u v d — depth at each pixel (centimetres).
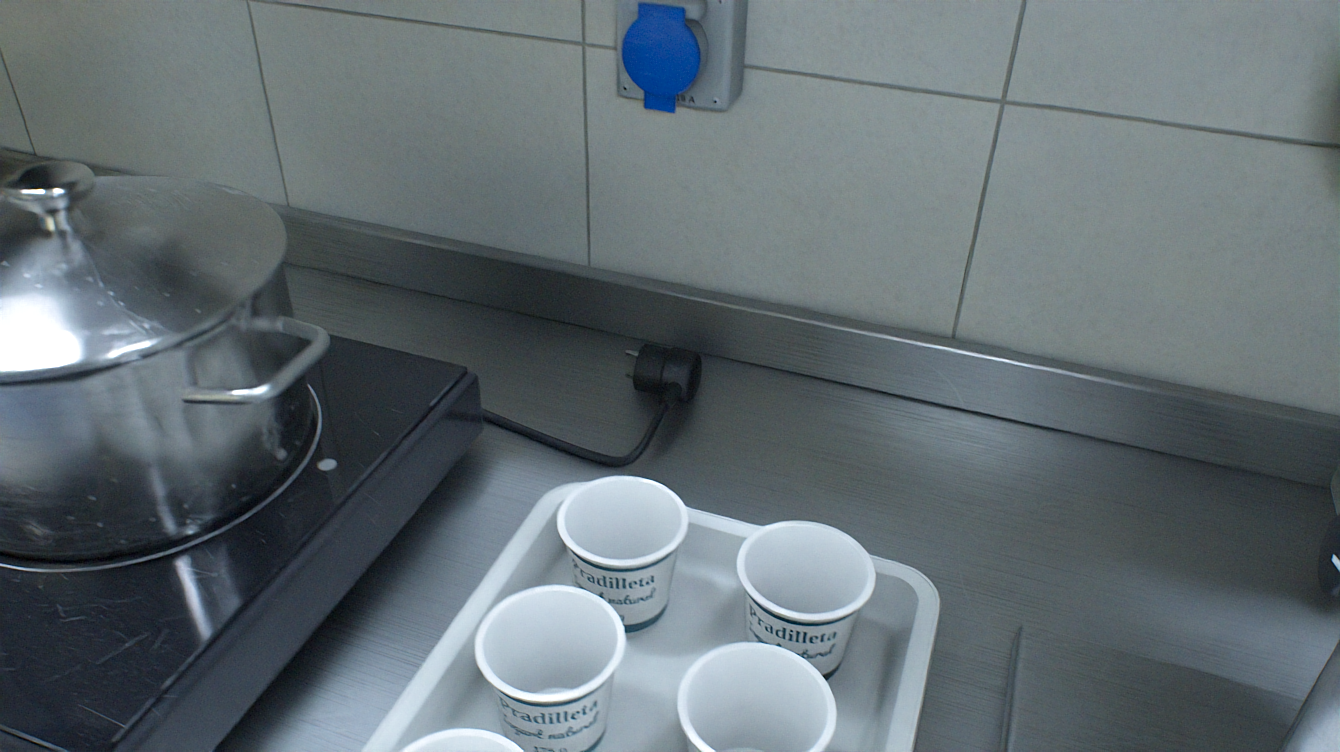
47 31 91.8
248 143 90.5
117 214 53.7
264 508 56.8
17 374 45.9
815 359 78.4
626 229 81.5
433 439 64.7
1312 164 62.1
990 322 74.9
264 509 56.7
